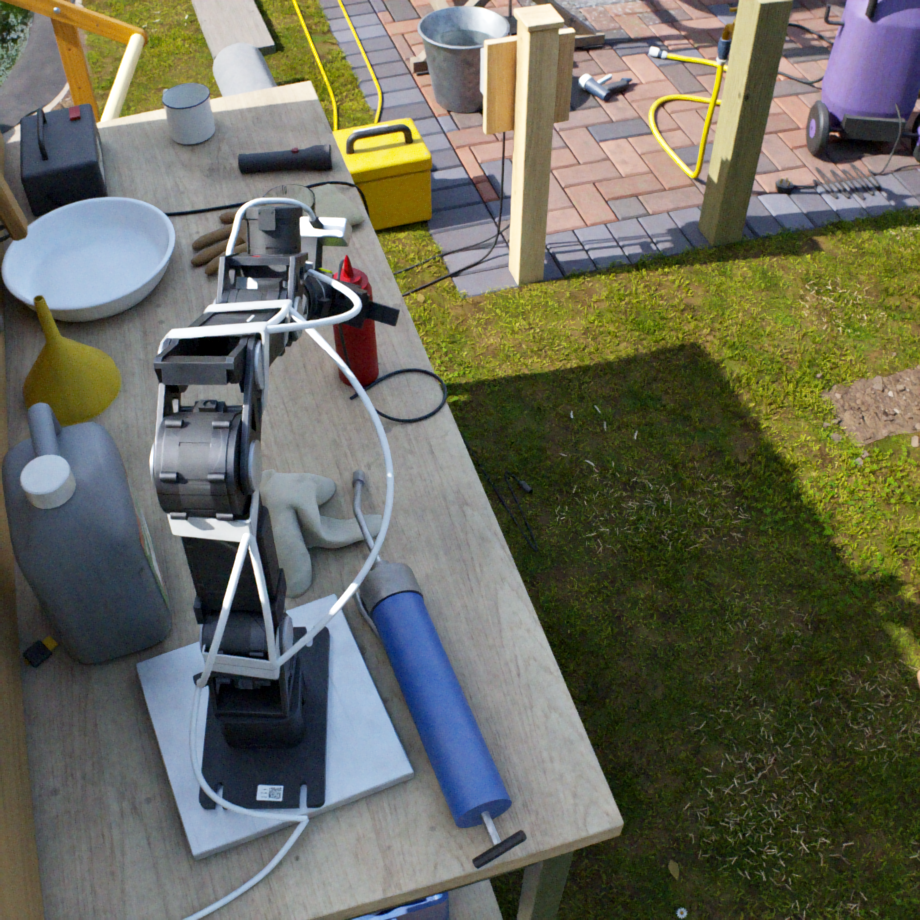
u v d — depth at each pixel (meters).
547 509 2.377
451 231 3.025
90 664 1.168
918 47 3.000
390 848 1.033
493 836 1.006
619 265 2.927
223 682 0.991
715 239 2.955
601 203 3.110
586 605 2.217
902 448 2.487
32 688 1.147
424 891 1.020
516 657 1.173
